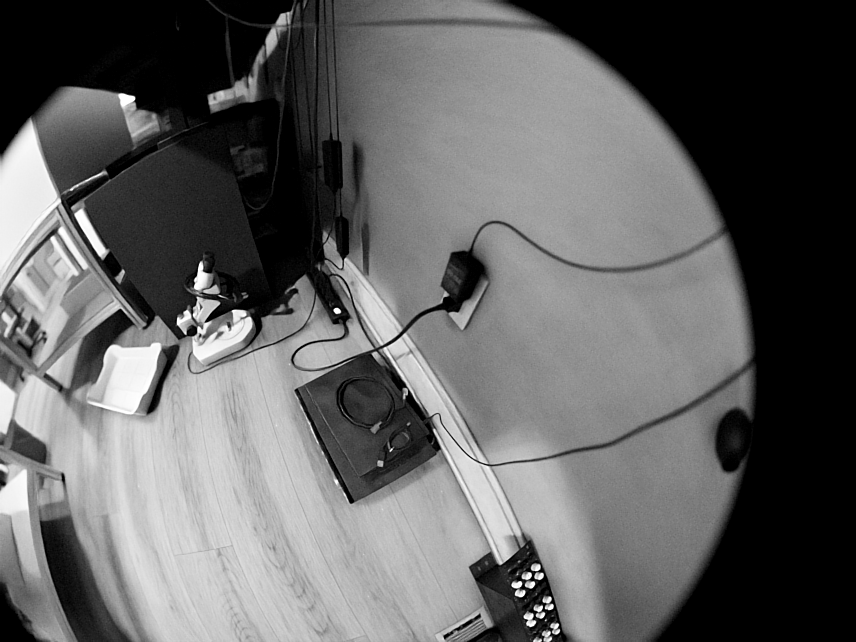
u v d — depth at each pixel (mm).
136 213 359
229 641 306
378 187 418
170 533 462
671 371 68
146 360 756
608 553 126
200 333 717
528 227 185
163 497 515
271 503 531
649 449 96
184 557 432
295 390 613
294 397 675
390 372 708
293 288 905
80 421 616
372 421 529
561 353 212
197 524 487
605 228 97
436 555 453
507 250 232
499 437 380
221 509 515
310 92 373
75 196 266
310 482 559
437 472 561
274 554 464
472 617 340
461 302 350
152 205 372
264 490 547
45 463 477
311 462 584
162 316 672
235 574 427
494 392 363
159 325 853
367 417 534
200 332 753
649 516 75
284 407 660
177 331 759
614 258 103
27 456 355
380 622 366
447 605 375
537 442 287
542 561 278
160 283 574
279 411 654
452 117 165
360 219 567
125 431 610
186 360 751
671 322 60
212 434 619
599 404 169
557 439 245
